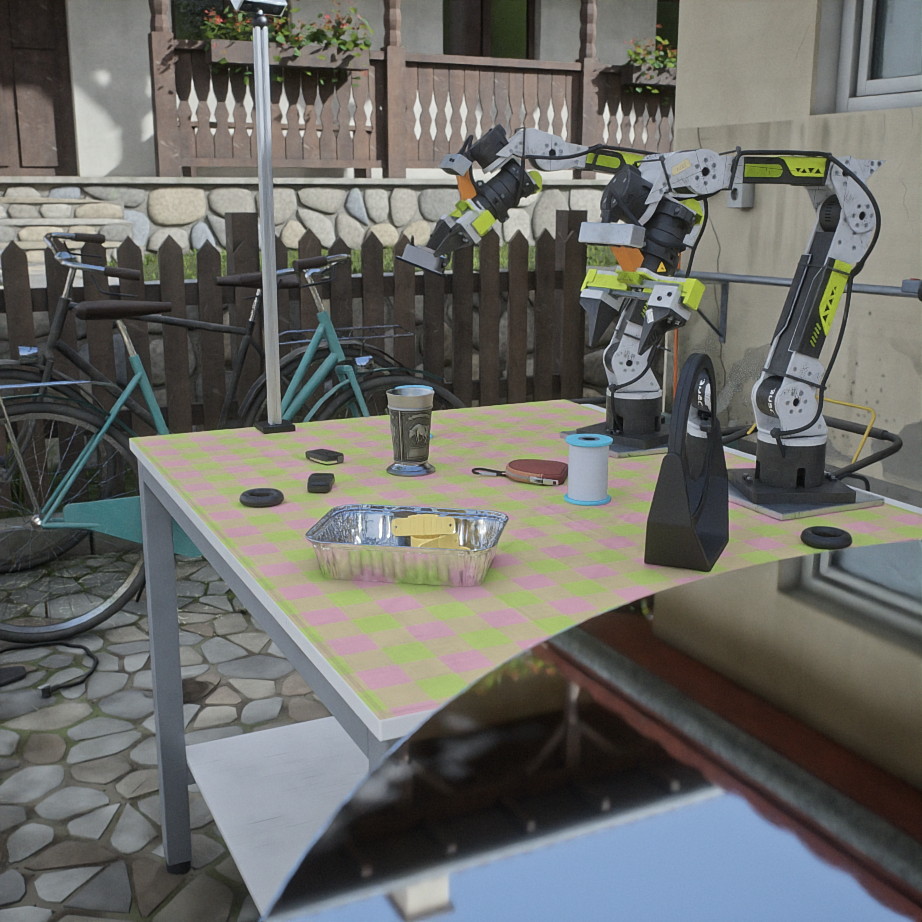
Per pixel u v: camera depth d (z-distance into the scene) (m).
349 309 4.390
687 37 3.825
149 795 2.422
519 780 0.441
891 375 3.178
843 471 2.764
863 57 3.306
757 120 3.560
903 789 0.435
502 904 0.365
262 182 1.940
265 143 1.933
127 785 2.453
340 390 4.443
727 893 0.370
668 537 1.256
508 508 1.547
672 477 1.224
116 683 2.958
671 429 1.230
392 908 0.363
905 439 3.155
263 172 1.937
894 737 0.476
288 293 4.268
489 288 4.643
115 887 2.095
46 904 2.052
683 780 0.441
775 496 1.531
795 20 3.371
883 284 3.171
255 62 1.906
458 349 4.637
